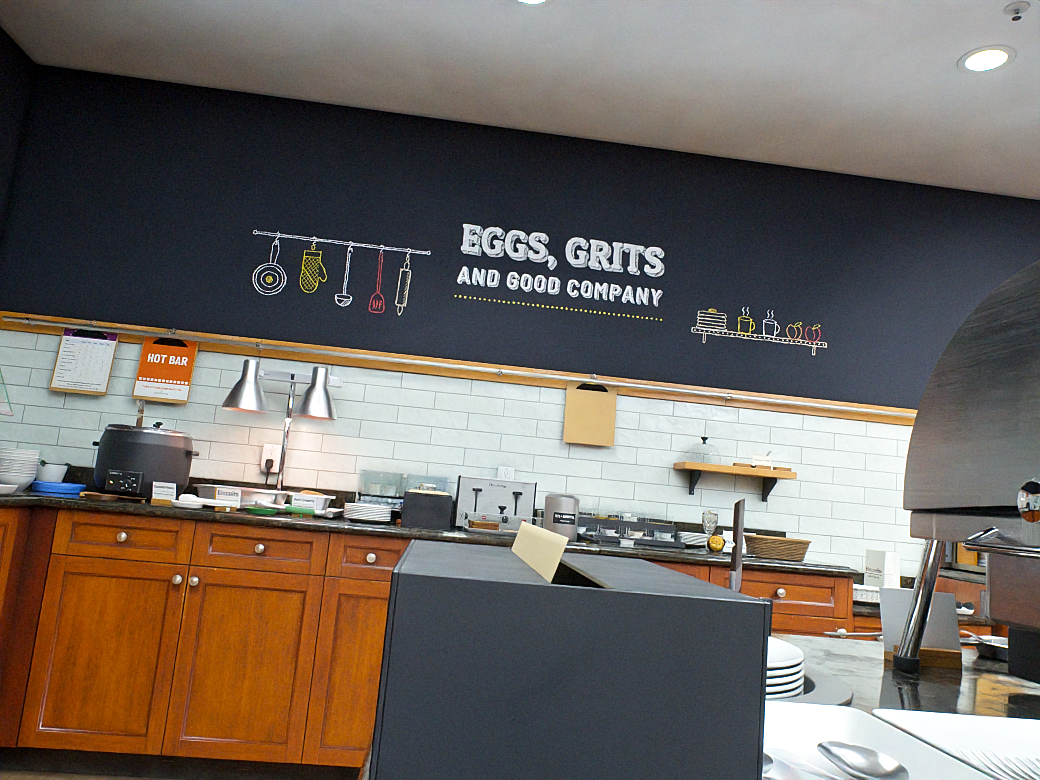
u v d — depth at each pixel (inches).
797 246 147.06
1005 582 28.90
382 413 134.54
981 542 25.98
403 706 9.99
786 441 141.35
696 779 10.25
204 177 137.18
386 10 112.04
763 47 112.50
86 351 129.73
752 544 117.91
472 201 141.66
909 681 29.35
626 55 117.66
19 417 128.33
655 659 10.40
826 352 144.79
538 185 143.38
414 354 136.79
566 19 110.25
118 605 103.91
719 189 146.99
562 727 10.16
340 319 136.28
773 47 112.28
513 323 139.38
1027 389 26.28
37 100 135.97
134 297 133.14
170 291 133.91
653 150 146.67
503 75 126.43
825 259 147.29
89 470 127.84
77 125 136.10
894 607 34.31
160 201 135.81
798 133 136.32
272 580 106.08
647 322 141.99
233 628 105.01
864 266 147.93
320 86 135.43
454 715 10.04
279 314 135.30
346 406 134.07
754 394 141.43
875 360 145.59
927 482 31.16
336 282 137.08
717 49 114.02
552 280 141.21
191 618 104.36
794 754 18.20
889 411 141.75
